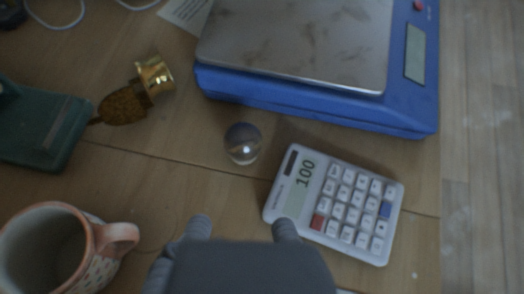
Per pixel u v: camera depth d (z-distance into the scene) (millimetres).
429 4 472
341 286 361
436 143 433
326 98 384
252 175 409
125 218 384
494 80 1575
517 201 1340
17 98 418
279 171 392
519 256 1254
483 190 1355
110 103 384
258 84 389
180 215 387
